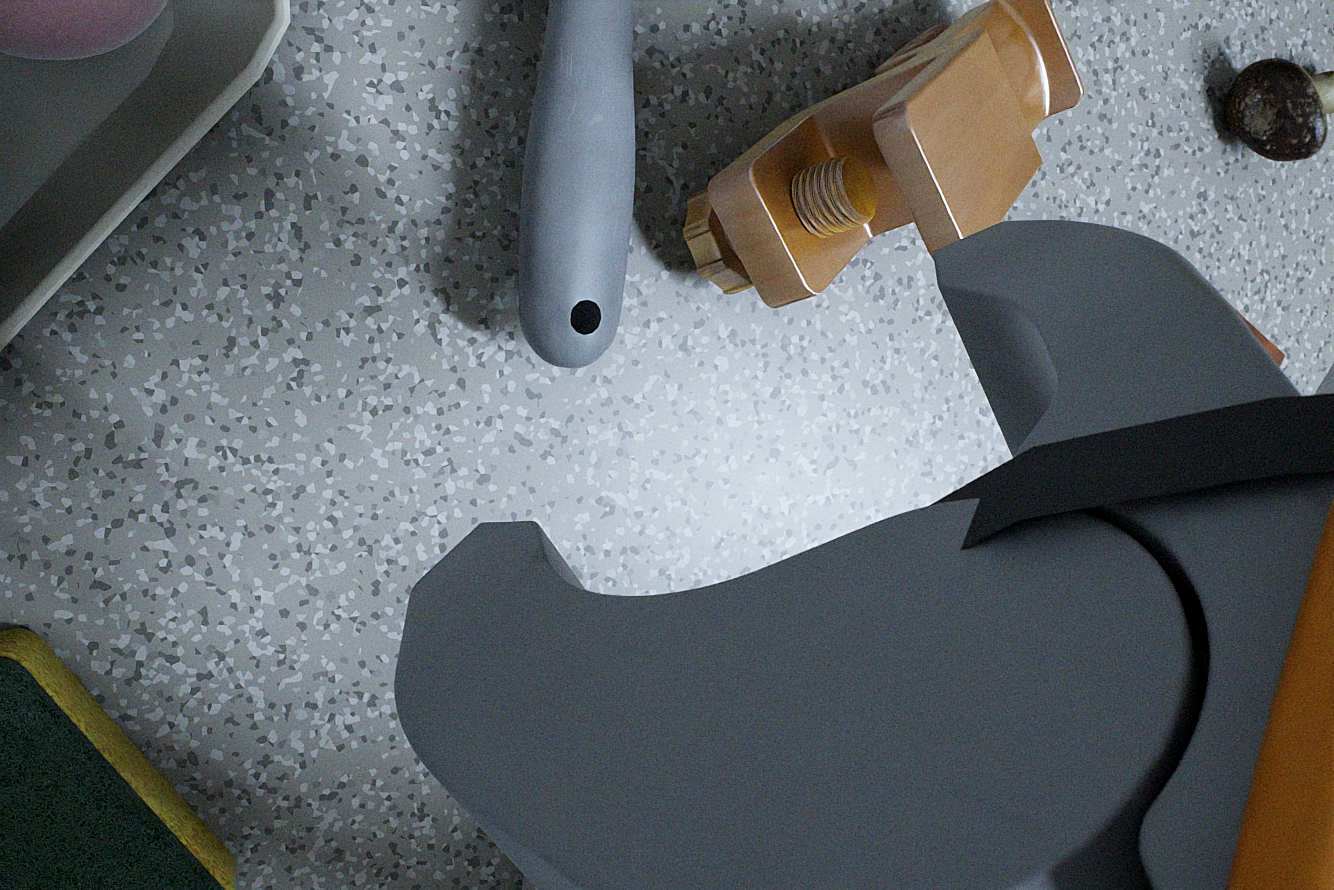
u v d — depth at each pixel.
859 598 0.093
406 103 0.294
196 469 0.288
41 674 0.263
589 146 0.276
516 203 0.308
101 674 0.287
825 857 0.074
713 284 0.333
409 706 0.119
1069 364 0.105
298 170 0.287
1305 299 0.422
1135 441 0.089
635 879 0.081
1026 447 0.098
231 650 0.298
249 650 0.300
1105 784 0.067
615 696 0.100
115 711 0.290
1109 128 0.377
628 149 0.284
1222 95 0.393
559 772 0.095
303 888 0.315
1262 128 0.379
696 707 0.093
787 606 0.098
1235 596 0.073
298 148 0.286
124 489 0.283
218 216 0.281
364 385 0.301
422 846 0.326
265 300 0.289
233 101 0.259
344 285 0.295
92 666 0.286
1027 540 0.089
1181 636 0.073
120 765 0.272
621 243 0.286
